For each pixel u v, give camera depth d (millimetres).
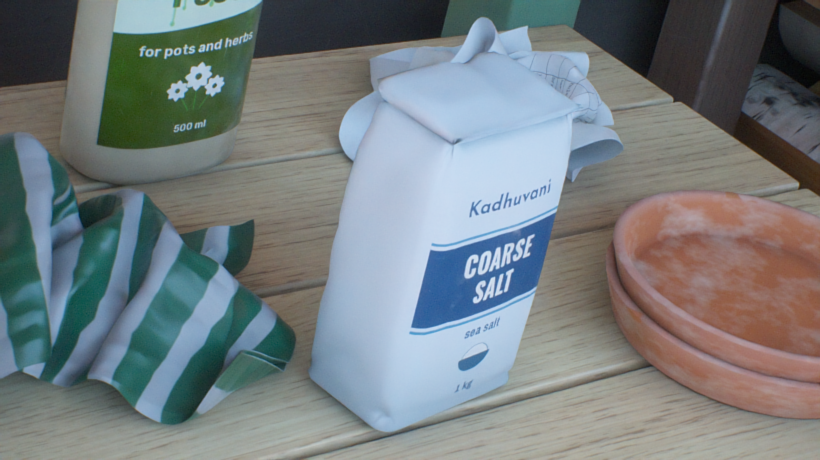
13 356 658
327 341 718
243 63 844
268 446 697
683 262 848
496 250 698
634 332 801
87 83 813
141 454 677
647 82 1064
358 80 985
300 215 850
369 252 688
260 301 730
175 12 798
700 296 824
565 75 937
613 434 753
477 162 672
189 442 689
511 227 698
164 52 806
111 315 706
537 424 747
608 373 796
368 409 715
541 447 734
